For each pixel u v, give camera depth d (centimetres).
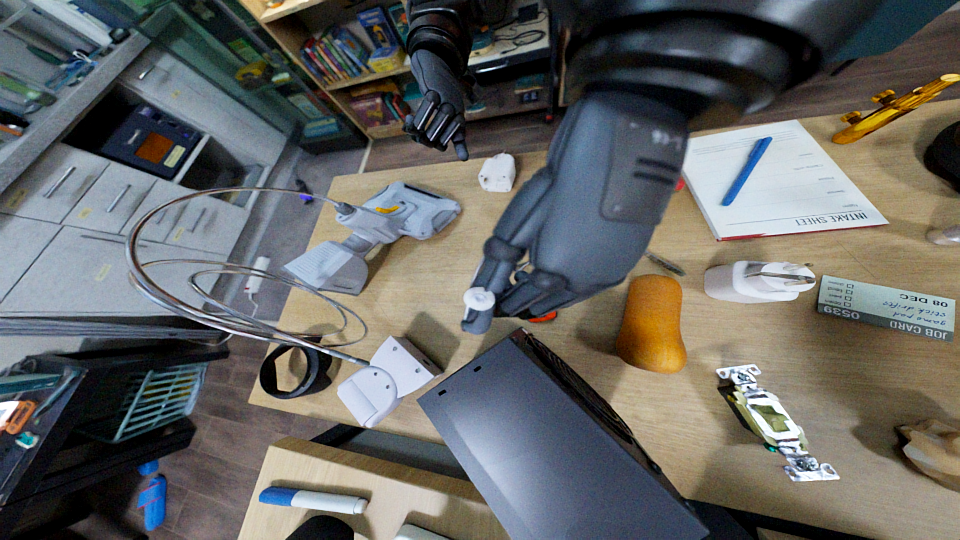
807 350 22.1
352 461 25.5
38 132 84.4
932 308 21.0
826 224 24.7
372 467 24.7
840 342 21.7
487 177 36.5
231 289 145.8
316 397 32.4
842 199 25.2
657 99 6.3
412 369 25.5
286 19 110.5
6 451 83.1
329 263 30.0
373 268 38.2
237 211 143.8
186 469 111.6
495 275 9.0
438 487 22.4
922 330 20.6
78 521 112.4
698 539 10.2
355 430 34.6
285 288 138.9
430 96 20.6
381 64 117.6
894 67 99.4
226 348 133.1
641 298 23.4
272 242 157.2
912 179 24.9
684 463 21.3
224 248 137.8
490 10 111.1
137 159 109.4
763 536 19.2
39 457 80.8
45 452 81.7
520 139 136.4
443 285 34.0
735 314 24.4
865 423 19.6
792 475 19.5
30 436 81.9
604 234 7.1
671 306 22.1
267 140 159.9
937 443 17.0
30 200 84.9
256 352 126.8
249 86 131.3
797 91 106.0
